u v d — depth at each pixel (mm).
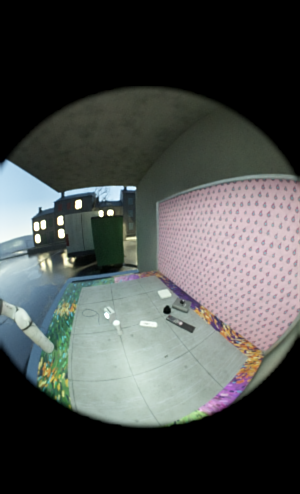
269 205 193
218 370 193
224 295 527
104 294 910
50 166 763
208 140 402
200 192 597
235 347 278
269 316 195
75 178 1563
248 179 243
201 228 676
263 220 251
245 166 278
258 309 277
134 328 560
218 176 532
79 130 359
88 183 2031
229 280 495
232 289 471
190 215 754
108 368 272
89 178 1777
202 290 724
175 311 700
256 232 305
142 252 2872
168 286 1055
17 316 138
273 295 205
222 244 530
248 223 340
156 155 1209
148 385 198
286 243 145
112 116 303
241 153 238
